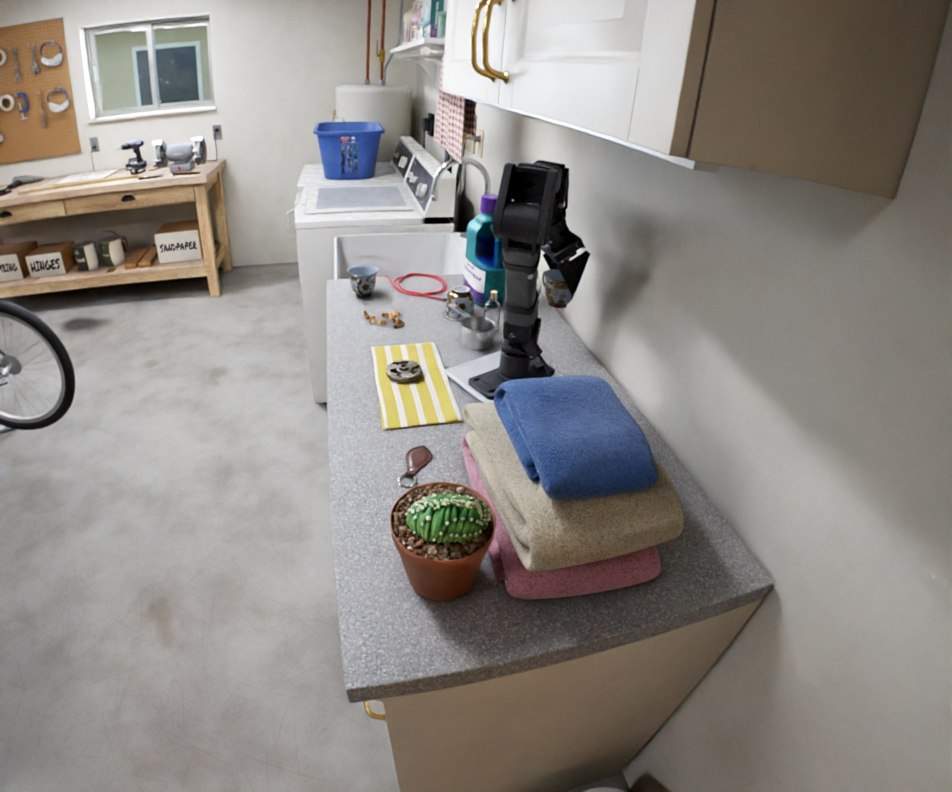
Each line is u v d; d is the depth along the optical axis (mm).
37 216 2712
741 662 764
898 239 474
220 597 1529
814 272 601
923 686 442
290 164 3620
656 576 690
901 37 362
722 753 796
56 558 1520
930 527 454
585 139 1177
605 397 720
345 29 3186
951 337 425
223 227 3619
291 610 1532
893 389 500
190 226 3315
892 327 496
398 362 1087
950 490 431
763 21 334
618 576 655
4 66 2531
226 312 3226
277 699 1276
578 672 647
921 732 434
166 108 3199
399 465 847
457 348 1189
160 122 3156
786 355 665
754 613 739
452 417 960
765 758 687
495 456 693
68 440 2041
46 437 2035
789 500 671
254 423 2304
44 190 2681
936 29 363
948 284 422
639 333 1045
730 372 785
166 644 1352
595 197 1166
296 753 1156
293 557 1710
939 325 437
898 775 452
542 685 641
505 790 968
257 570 1642
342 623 594
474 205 2211
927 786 412
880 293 507
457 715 632
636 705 822
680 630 666
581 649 604
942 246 423
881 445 520
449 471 845
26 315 1641
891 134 421
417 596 639
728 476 803
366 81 3216
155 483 1909
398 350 1155
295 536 1789
